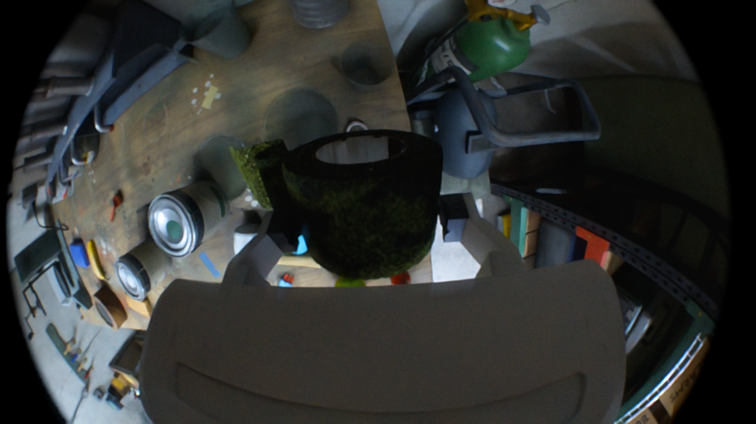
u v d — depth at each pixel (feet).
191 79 0.913
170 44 0.604
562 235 2.638
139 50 0.393
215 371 0.173
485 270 0.251
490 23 0.931
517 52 1.018
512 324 0.167
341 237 0.285
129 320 1.492
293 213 0.365
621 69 1.506
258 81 1.008
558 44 1.640
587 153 3.868
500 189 3.593
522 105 3.916
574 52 1.722
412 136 0.362
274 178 0.361
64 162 0.534
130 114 0.868
